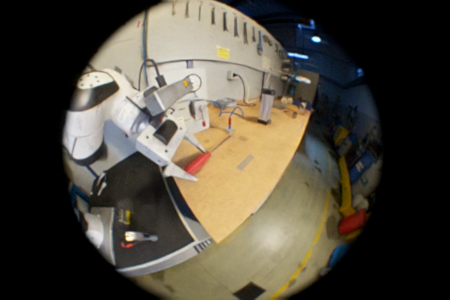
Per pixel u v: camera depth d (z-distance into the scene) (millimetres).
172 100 94
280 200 937
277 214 813
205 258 500
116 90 69
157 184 344
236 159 290
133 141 474
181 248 173
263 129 438
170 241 184
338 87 2304
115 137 358
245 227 750
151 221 221
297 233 583
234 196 202
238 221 158
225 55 509
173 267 361
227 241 646
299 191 982
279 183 1119
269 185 219
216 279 321
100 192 218
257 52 631
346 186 627
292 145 345
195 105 304
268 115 432
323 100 3869
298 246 460
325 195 823
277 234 640
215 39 375
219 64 576
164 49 266
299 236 548
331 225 453
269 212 846
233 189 216
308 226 598
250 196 200
